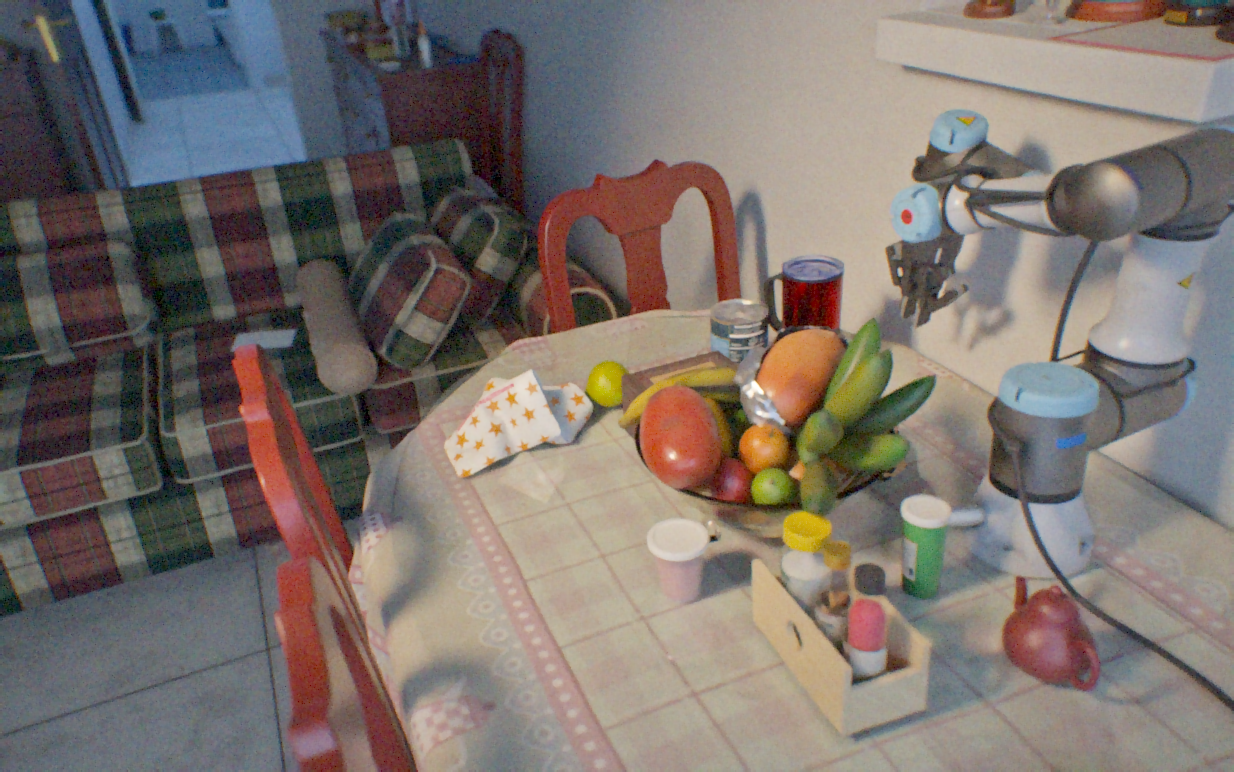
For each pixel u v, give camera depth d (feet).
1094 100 3.706
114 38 25.190
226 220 9.037
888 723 3.053
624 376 4.500
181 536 7.662
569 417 4.615
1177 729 2.992
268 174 9.137
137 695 6.986
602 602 3.618
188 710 6.814
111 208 8.735
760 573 3.263
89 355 8.350
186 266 9.041
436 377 7.906
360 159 9.400
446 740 3.091
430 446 4.690
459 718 3.168
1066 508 3.500
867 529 3.890
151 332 8.452
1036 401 3.335
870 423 3.451
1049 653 3.049
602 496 4.216
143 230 8.836
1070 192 3.137
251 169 9.202
